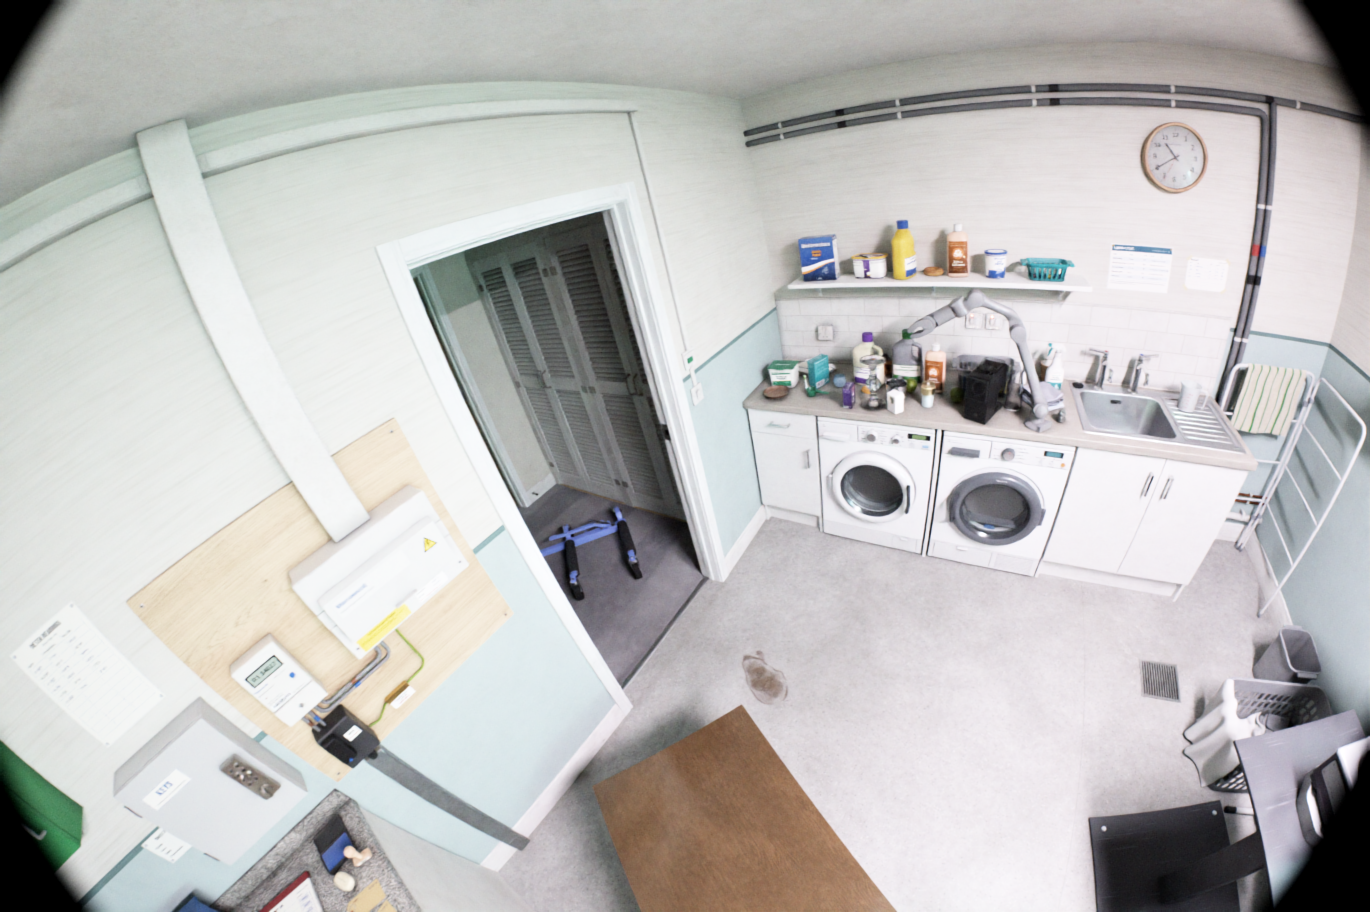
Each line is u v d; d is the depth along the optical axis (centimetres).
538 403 336.0
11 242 25.8
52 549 38.4
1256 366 112.2
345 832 77.6
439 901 75.1
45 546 37.2
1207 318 126.8
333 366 85.6
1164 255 129.9
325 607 76.1
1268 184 82.5
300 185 71.8
